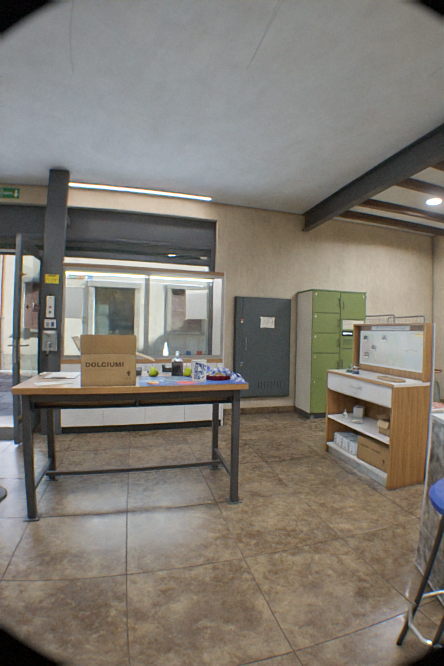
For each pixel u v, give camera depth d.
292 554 1.737
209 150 3.255
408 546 1.759
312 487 2.564
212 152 3.294
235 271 4.767
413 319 5.720
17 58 1.860
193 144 3.142
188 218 4.636
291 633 1.198
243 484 2.608
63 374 2.477
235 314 4.701
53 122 2.686
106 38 1.804
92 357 2.042
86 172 3.704
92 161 3.446
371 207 4.396
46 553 1.623
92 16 1.607
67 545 1.717
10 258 8.680
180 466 2.525
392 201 4.381
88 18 1.619
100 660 1.001
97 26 1.695
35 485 2.033
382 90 2.245
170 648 1.107
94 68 2.070
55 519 1.966
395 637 1.123
